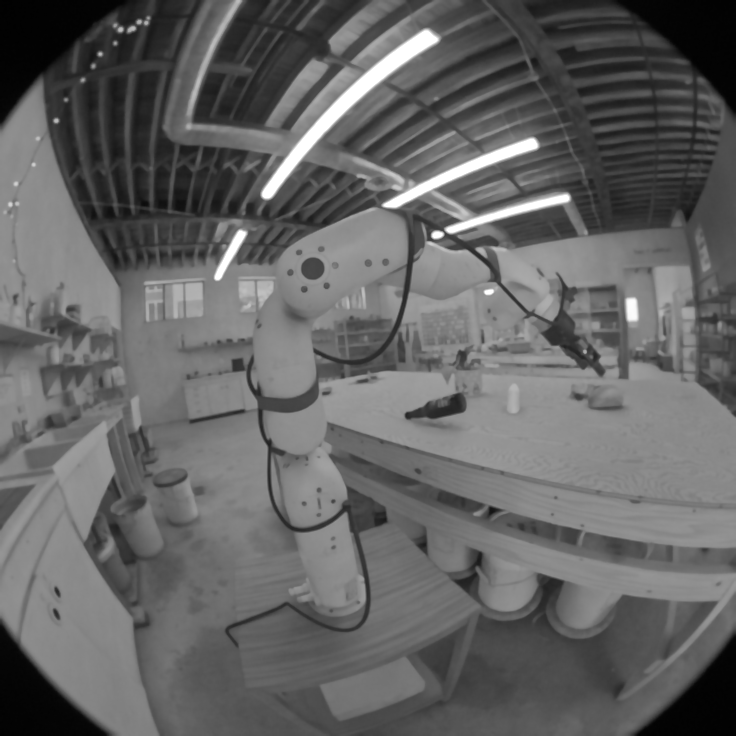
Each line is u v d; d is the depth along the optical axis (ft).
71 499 1.831
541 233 16.111
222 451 10.531
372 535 2.051
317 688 1.506
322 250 0.894
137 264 13.647
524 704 1.022
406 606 1.271
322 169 9.818
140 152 5.130
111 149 3.907
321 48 2.867
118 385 8.292
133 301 13.856
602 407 2.447
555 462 1.588
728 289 3.495
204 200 10.120
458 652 1.217
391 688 1.366
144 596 2.596
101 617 1.107
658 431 1.485
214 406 16.505
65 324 4.339
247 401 18.110
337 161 6.992
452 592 1.327
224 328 18.530
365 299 26.951
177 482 5.161
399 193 11.471
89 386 6.862
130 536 3.479
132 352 14.087
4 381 1.640
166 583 3.127
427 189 9.496
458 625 1.109
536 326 1.609
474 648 2.160
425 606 1.250
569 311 13.344
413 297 24.571
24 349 2.458
